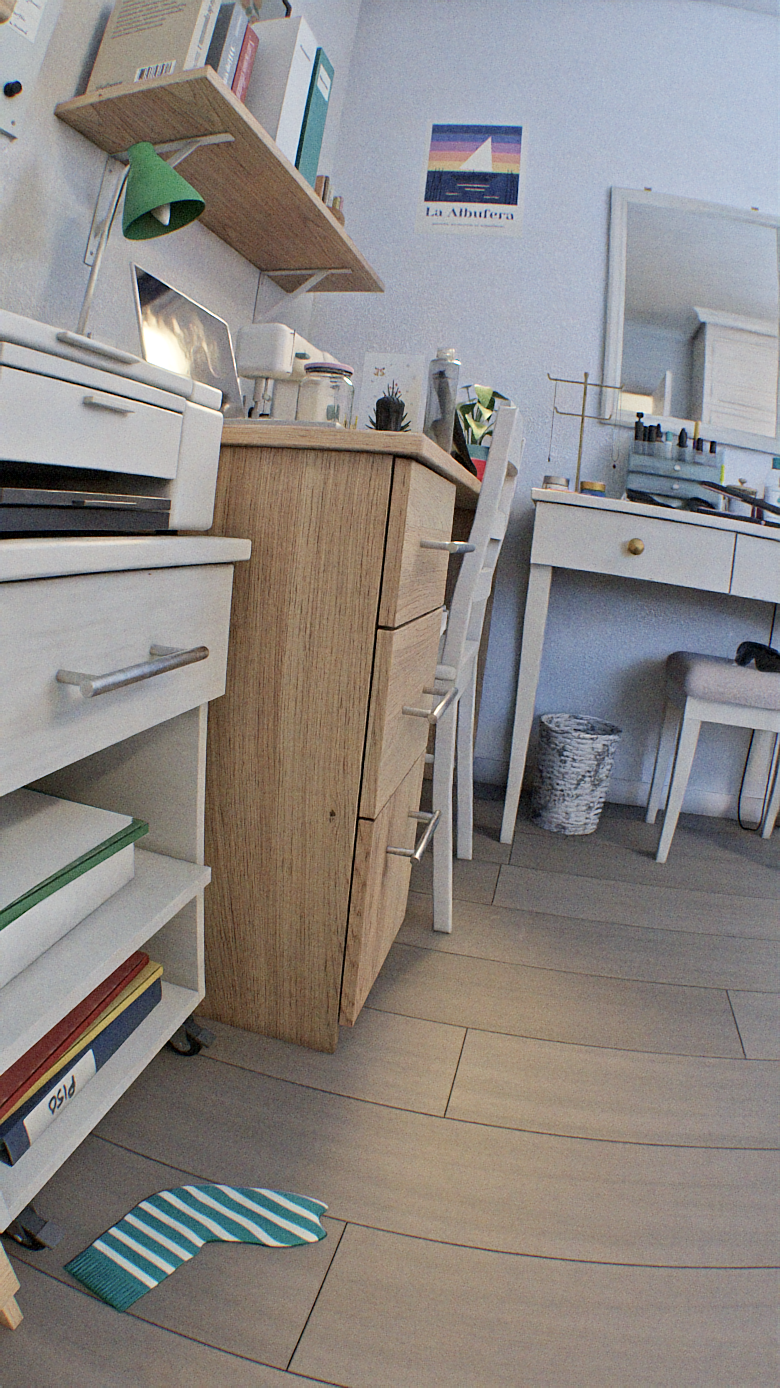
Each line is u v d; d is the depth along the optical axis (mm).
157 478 630
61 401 444
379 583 737
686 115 1495
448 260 1757
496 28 1549
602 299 1687
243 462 746
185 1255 508
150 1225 535
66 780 805
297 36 866
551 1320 465
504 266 1727
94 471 614
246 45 818
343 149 1745
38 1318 397
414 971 1075
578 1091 809
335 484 728
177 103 745
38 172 759
